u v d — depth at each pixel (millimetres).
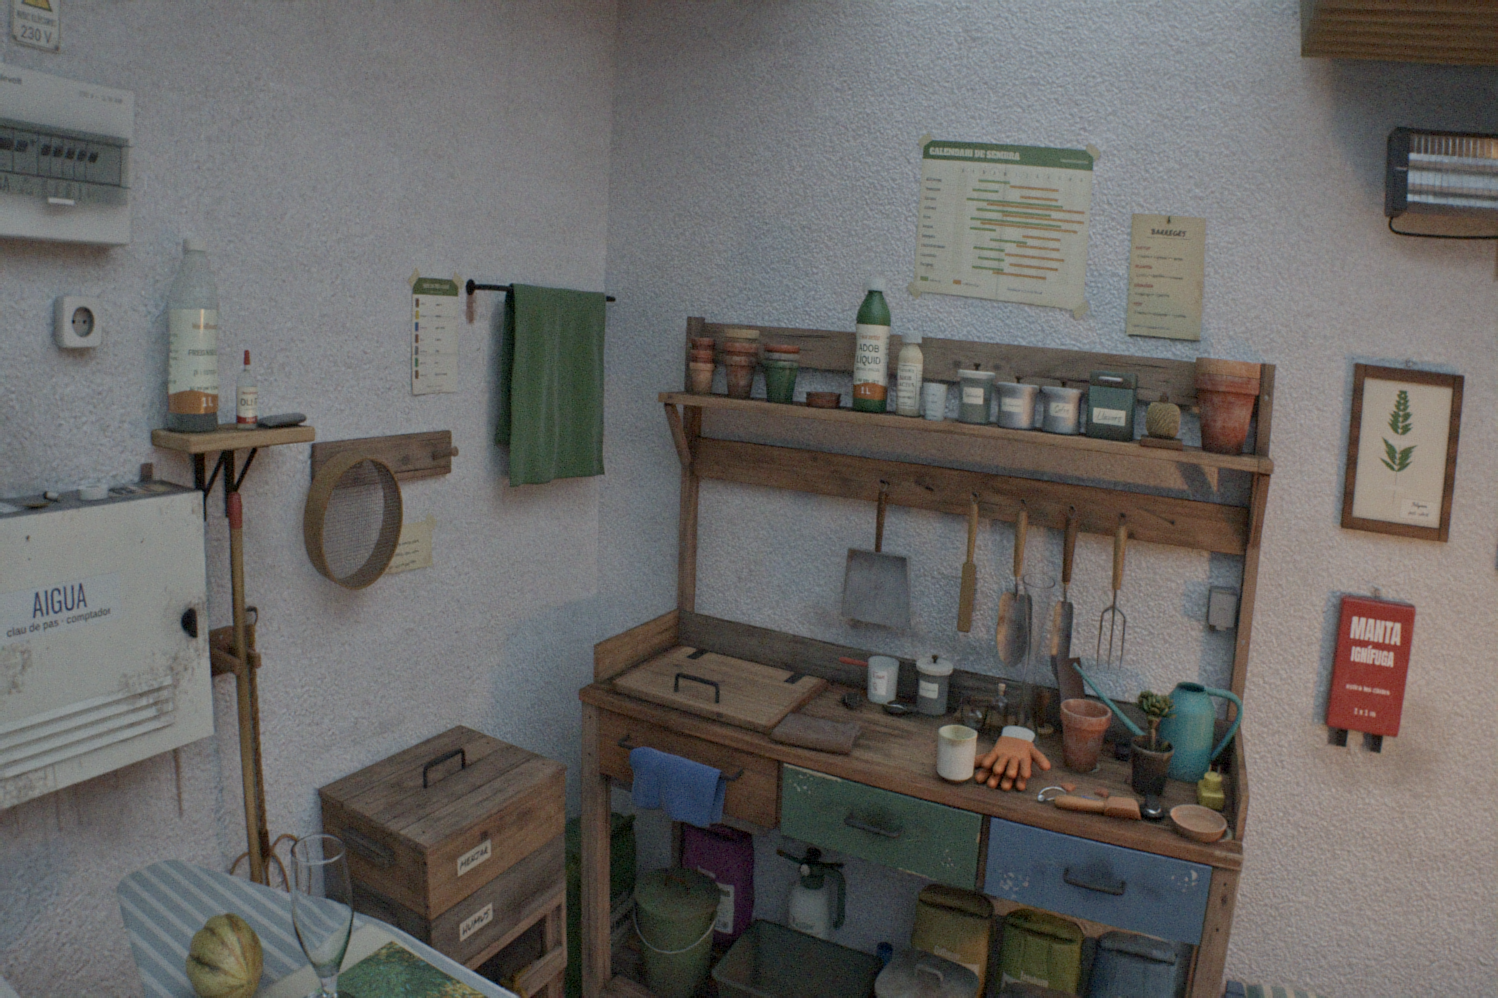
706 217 2471
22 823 1241
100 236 1246
